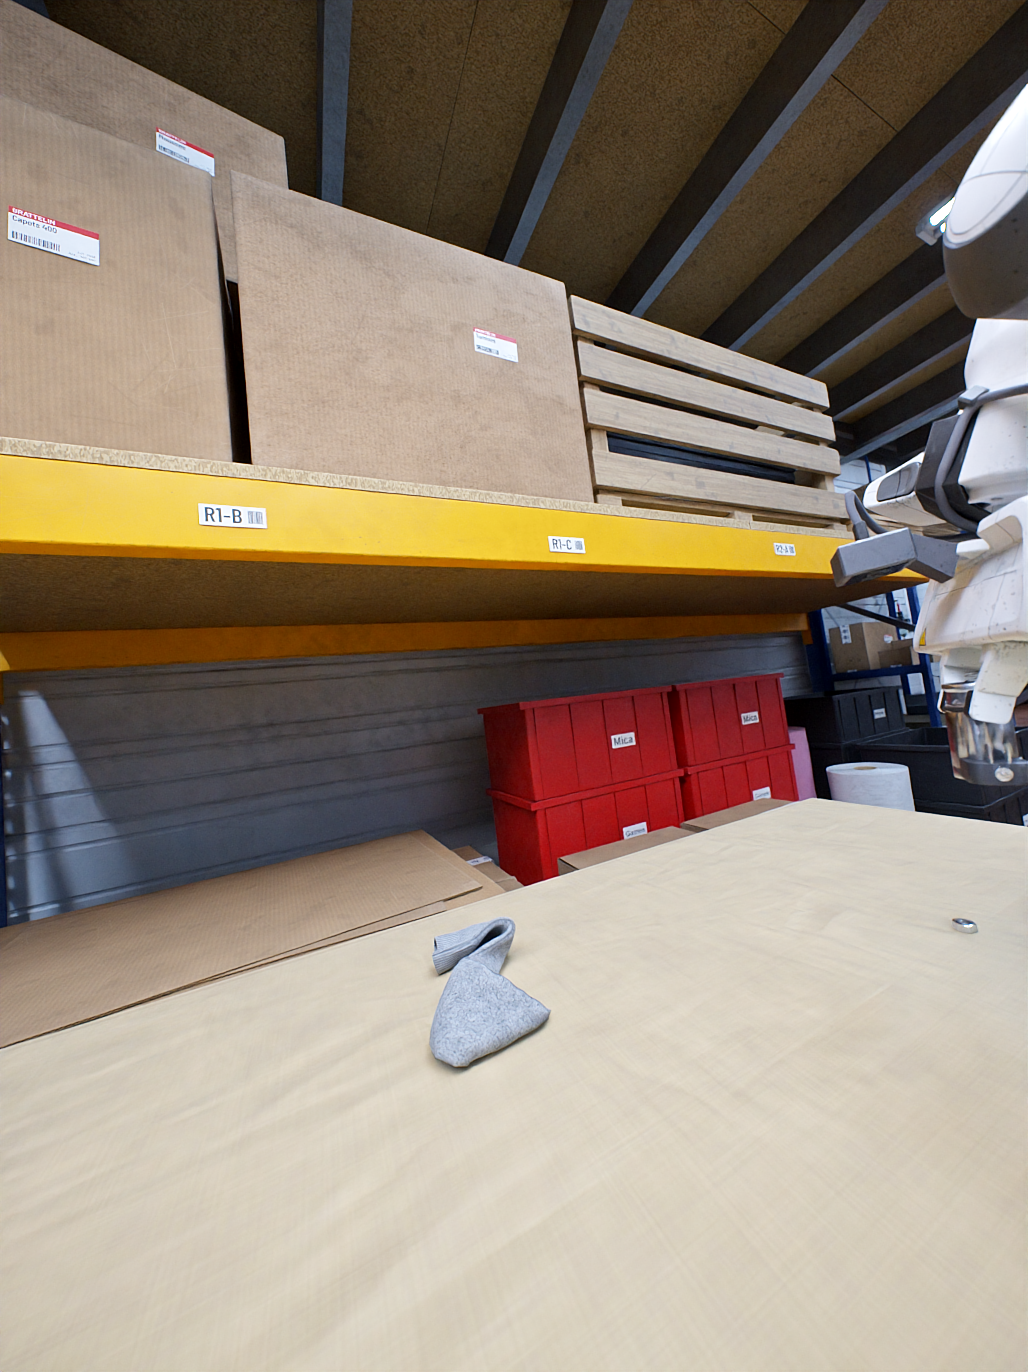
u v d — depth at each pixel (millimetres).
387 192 1676
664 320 2406
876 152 1738
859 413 3511
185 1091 377
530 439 908
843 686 3075
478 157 1603
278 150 989
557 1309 213
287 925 806
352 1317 219
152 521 602
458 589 1370
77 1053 443
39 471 558
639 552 969
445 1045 366
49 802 1314
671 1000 416
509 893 702
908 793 1658
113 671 1412
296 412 727
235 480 650
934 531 1964
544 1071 353
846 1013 375
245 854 1504
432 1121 321
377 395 786
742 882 642
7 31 770
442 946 538
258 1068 393
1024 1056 316
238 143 946
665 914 577
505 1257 236
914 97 1582
